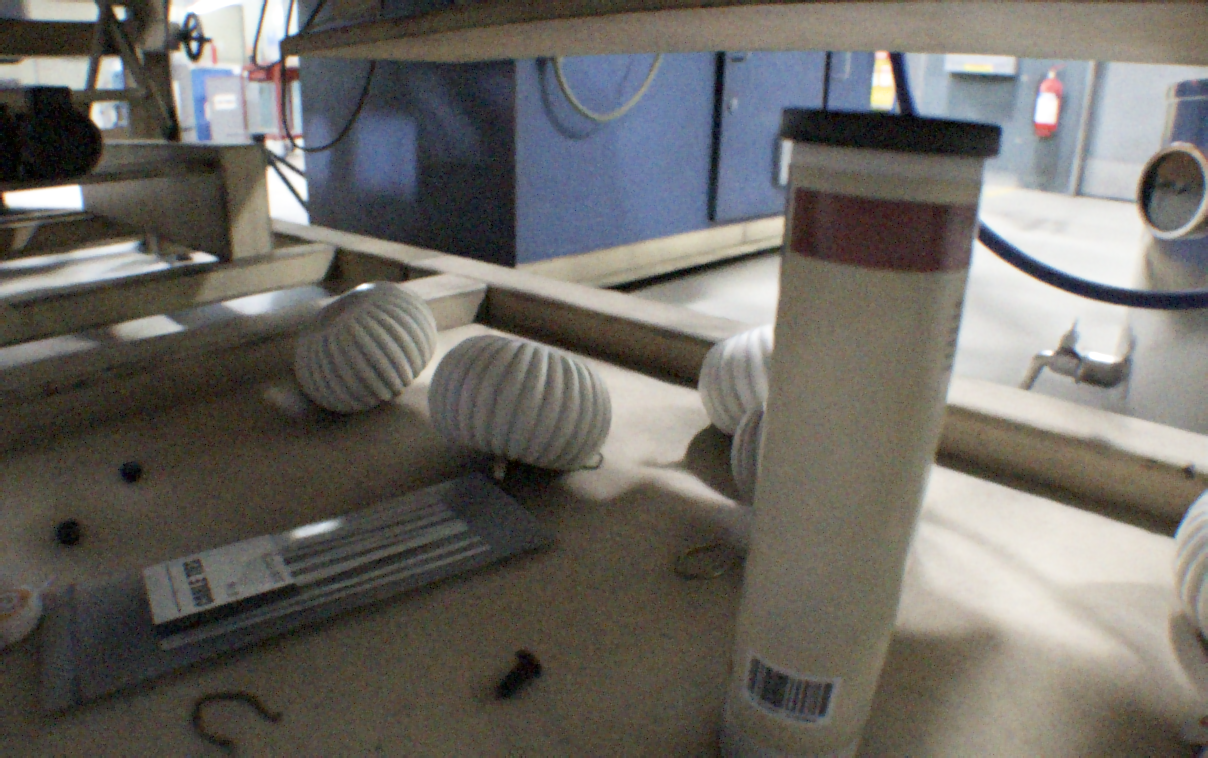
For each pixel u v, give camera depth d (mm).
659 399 609
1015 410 489
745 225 1844
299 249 995
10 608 295
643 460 503
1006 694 286
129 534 386
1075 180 4744
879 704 286
